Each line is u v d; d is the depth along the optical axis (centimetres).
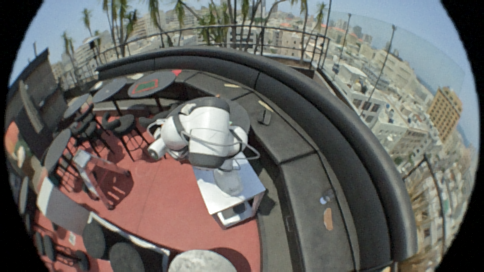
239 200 87.2
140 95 163.0
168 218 146.1
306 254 69.2
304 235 79.3
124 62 262.4
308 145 136.9
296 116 157.3
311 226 83.1
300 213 91.3
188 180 185.9
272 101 186.5
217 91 202.5
